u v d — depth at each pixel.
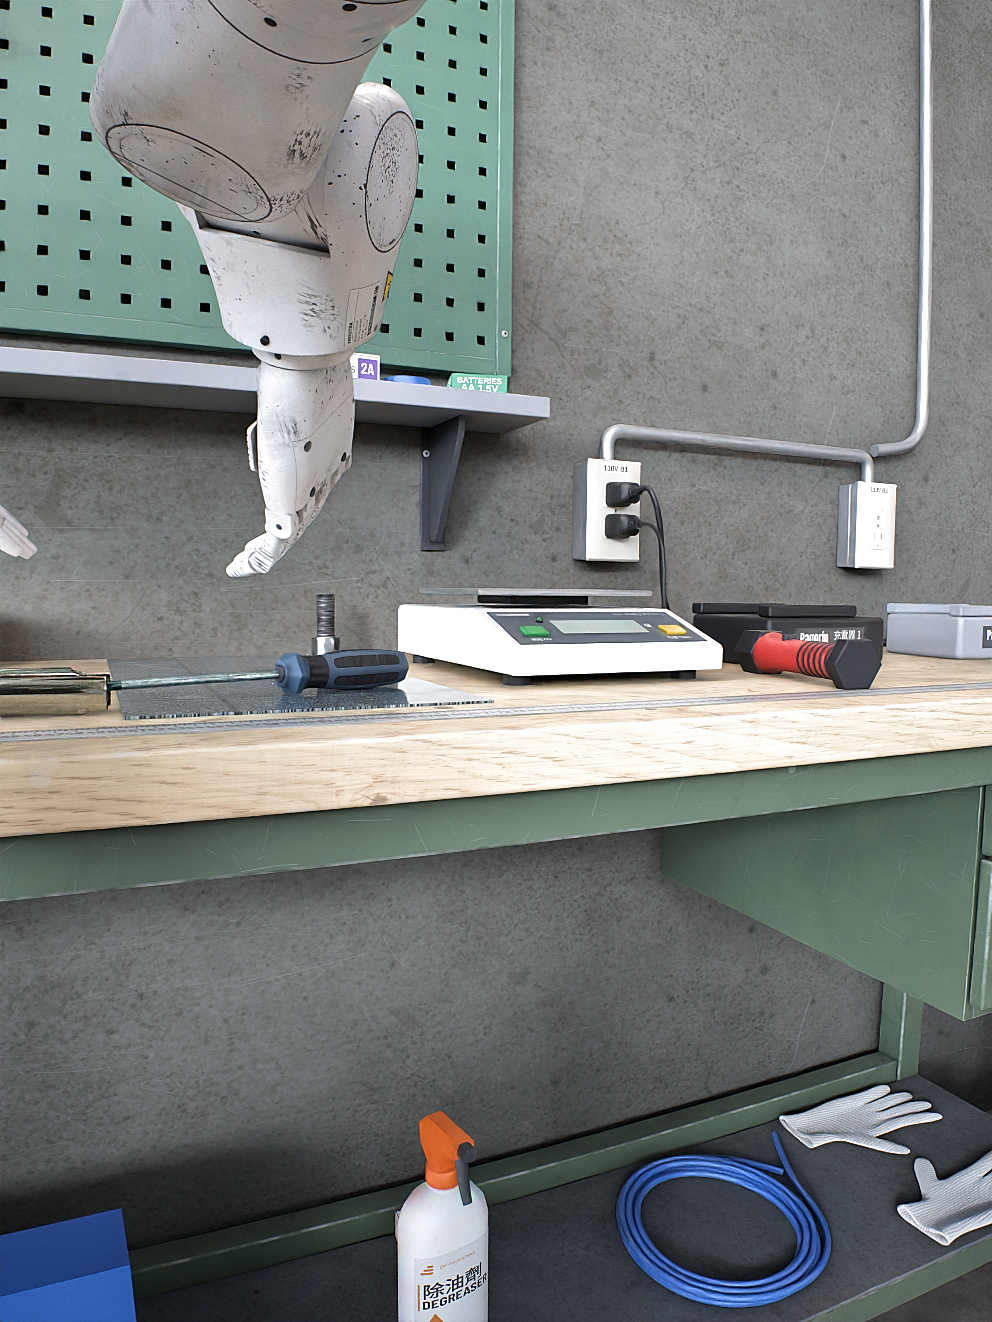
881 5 1.287
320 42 0.258
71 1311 0.699
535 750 0.506
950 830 0.759
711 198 1.188
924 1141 1.215
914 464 1.376
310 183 0.344
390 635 1.053
